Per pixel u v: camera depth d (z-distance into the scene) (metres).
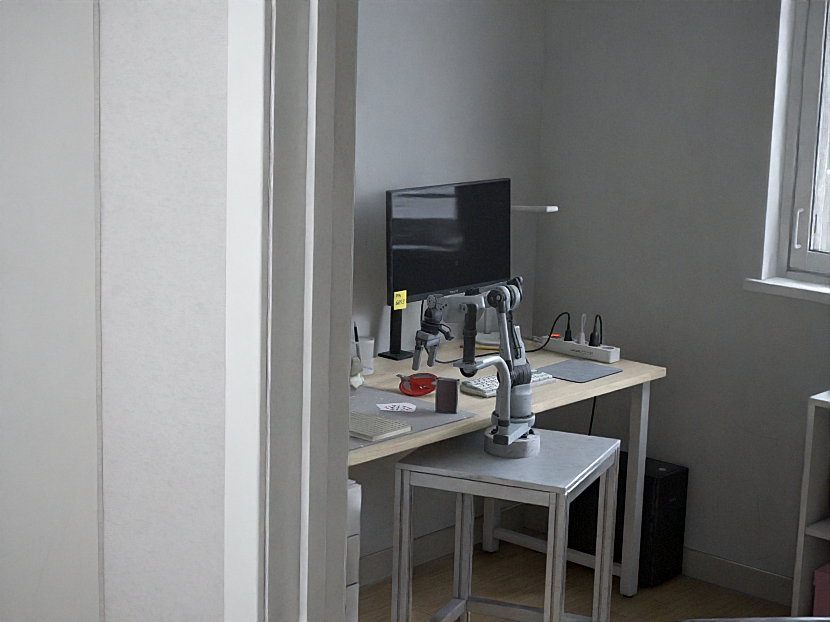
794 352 4.859
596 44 5.188
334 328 1.763
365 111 4.735
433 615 4.824
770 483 4.973
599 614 4.436
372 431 4.016
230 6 1.650
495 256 4.884
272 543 1.743
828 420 4.516
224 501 1.777
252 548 1.737
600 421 5.373
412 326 5.043
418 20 4.845
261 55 1.630
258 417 1.705
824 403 4.419
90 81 1.816
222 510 1.781
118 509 1.907
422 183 4.974
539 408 4.414
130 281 1.836
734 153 4.907
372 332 4.908
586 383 4.652
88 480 1.903
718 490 5.101
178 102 1.741
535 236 5.448
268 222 1.672
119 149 1.818
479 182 4.792
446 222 4.698
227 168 1.685
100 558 1.935
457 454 4.177
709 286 5.027
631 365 4.892
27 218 1.782
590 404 5.391
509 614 4.537
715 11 4.886
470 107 5.089
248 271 1.684
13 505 1.827
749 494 5.028
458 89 5.032
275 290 1.687
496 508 5.335
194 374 1.782
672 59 5.008
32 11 1.744
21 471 1.828
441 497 5.285
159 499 1.853
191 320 1.774
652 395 5.221
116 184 1.830
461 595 4.582
